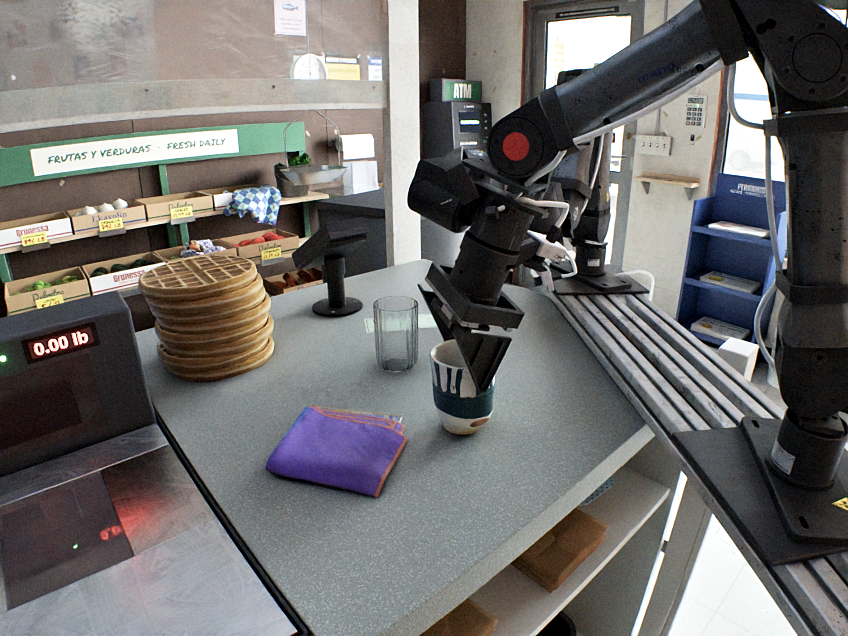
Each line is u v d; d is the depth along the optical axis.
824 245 0.357
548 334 0.885
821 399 0.391
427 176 0.511
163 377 0.739
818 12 0.296
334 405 0.673
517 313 0.522
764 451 0.471
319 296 1.072
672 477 0.922
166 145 2.609
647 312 0.870
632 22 2.958
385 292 1.094
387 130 1.186
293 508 0.492
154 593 0.386
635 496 0.916
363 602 0.391
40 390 0.521
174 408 0.659
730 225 2.659
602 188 0.932
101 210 2.316
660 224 3.114
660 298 3.239
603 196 0.935
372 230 2.307
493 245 0.500
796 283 0.382
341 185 3.506
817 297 0.368
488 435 0.609
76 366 0.544
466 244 0.513
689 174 2.891
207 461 0.557
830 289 0.361
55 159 2.255
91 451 0.562
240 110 0.940
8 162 2.111
